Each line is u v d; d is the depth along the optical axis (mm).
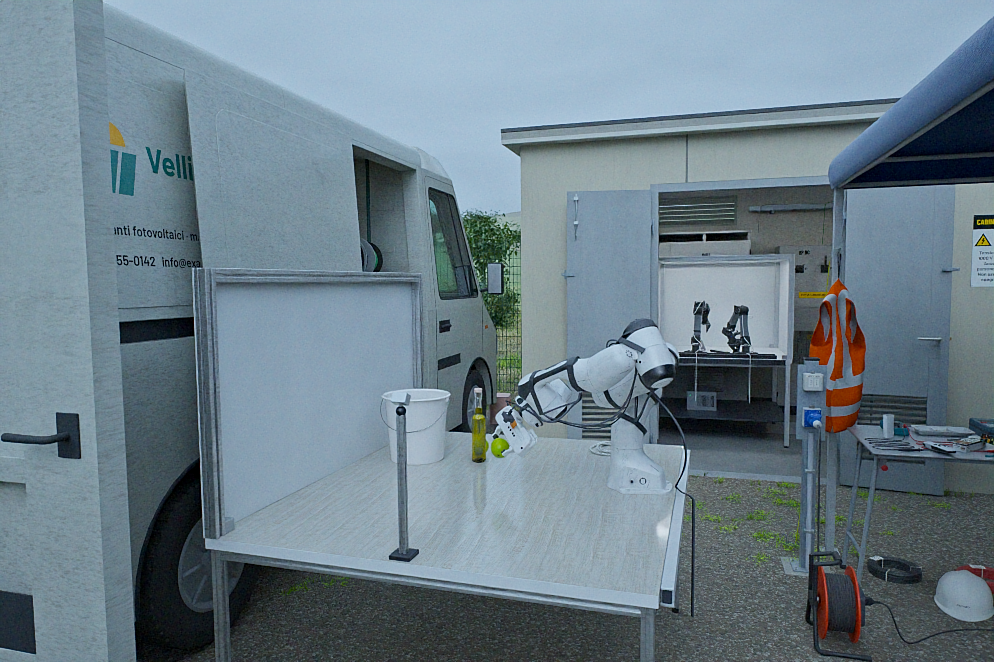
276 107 2957
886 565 3361
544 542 1839
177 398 2468
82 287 1427
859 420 4684
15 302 1483
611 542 1834
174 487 2451
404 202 4750
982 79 1613
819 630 2669
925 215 4360
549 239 5213
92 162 1426
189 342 2523
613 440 2313
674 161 4909
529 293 5289
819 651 2579
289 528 1965
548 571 1654
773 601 3016
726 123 4679
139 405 2299
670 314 6985
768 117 4600
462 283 6038
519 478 2443
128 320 2257
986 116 3060
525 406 2294
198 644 2626
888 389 4521
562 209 5167
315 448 2426
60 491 1486
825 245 6926
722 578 3255
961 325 4467
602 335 5029
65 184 1420
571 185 5135
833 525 3537
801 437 3296
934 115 1945
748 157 4765
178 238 2489
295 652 2638
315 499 2228
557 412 2181
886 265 4476
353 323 2674
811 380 3214
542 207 5210
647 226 4934
